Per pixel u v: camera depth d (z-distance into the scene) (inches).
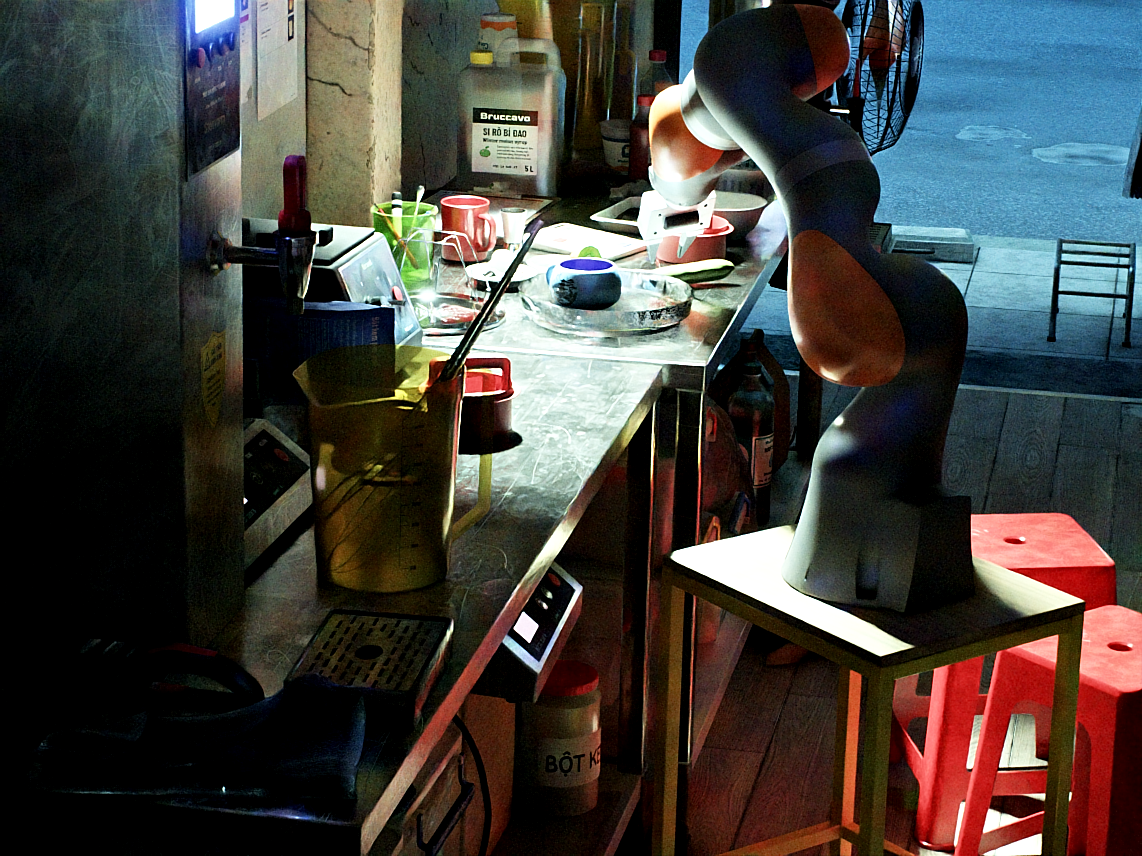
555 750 164.10
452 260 187.60
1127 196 279.95
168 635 119.61
